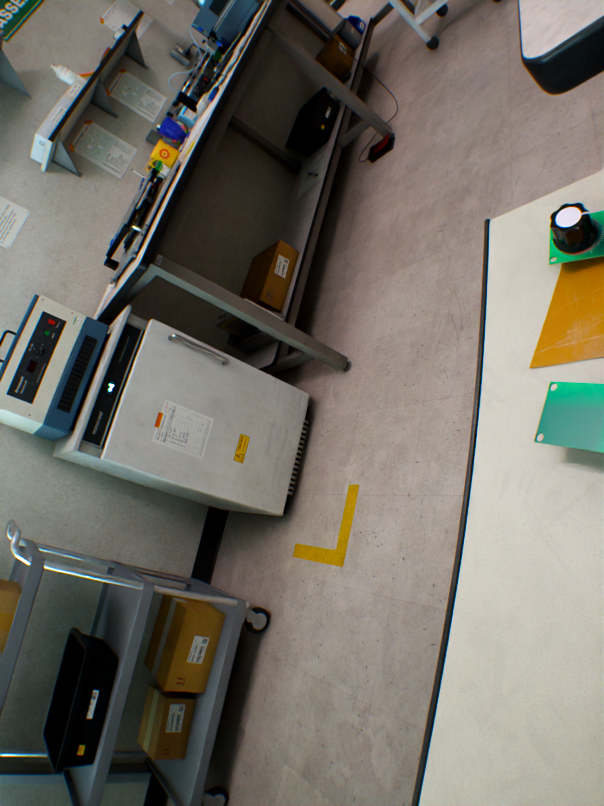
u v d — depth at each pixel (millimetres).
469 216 1591
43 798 1435
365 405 1680
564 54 222
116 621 1502
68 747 1199
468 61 1987
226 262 2389
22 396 1328
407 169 2060
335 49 2650
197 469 1543
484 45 1925
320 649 1387
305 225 2240
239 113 2582
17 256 1756
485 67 1852
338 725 1209
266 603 1694
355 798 1065
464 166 1719
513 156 1509
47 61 1905
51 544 1699
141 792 1645
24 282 1764
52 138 1675
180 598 1669
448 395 1380
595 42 211
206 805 1360
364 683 1204
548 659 125
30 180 1816
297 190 2543
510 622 140
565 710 116
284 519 1809
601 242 157
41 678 1586
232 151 2511
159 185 1557
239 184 2509
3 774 1378
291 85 2894
